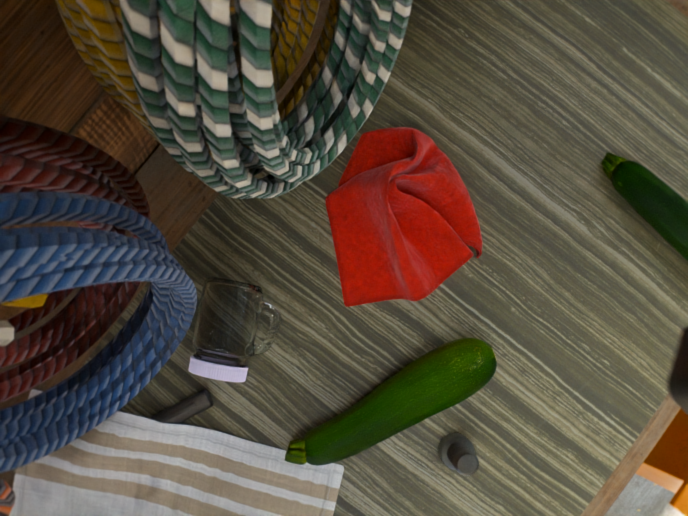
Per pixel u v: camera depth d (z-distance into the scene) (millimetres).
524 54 603
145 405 562
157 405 562
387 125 594
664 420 559
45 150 219
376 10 263
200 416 561
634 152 591
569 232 581
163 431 544
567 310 572
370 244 575
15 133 198
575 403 561
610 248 579
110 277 204
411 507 550
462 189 566
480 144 592
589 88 599
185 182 588
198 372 518
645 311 572
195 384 564
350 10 295
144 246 230
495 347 568
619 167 563
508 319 571
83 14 182
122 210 241
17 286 160
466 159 590
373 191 551
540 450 556
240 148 270
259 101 199
